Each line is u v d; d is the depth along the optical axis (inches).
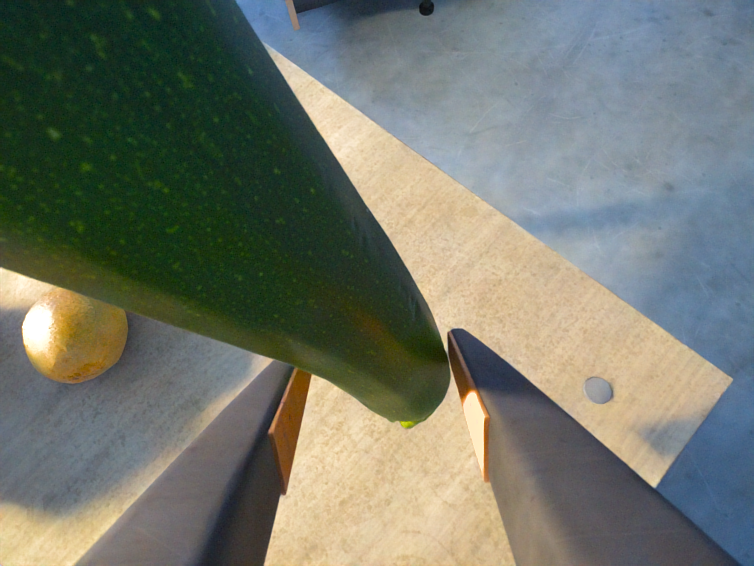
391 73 48.89
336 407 8.53
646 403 7.99
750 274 37.30
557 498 2.43
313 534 7.81
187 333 9.38
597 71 46.11
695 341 35.91
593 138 43.40
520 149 43.83
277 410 3.72
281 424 3.67
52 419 9.03
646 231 39.55
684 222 39.48
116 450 8.68
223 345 9.20
